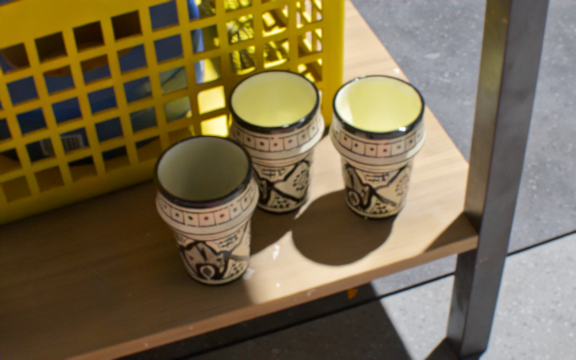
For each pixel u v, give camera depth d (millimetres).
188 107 940
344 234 835
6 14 706
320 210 858
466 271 878
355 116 828
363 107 828
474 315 913
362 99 824
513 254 1074
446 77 1304
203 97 959
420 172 887
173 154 760
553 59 1326
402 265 817
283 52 978
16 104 771
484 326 934
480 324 929
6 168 897
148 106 825
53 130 802
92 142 828
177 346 996
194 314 778
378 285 1044
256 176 824
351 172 811
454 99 1269
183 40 791
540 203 1121
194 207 714
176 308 784
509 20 661
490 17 687
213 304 785
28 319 780
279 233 840
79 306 789
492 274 874
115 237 845
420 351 975
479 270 861
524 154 769
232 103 794
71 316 781
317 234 837
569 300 1011
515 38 674
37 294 800
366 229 838
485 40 707
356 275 803
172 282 804
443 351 974
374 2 1446
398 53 1348
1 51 915
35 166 821
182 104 925
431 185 874
